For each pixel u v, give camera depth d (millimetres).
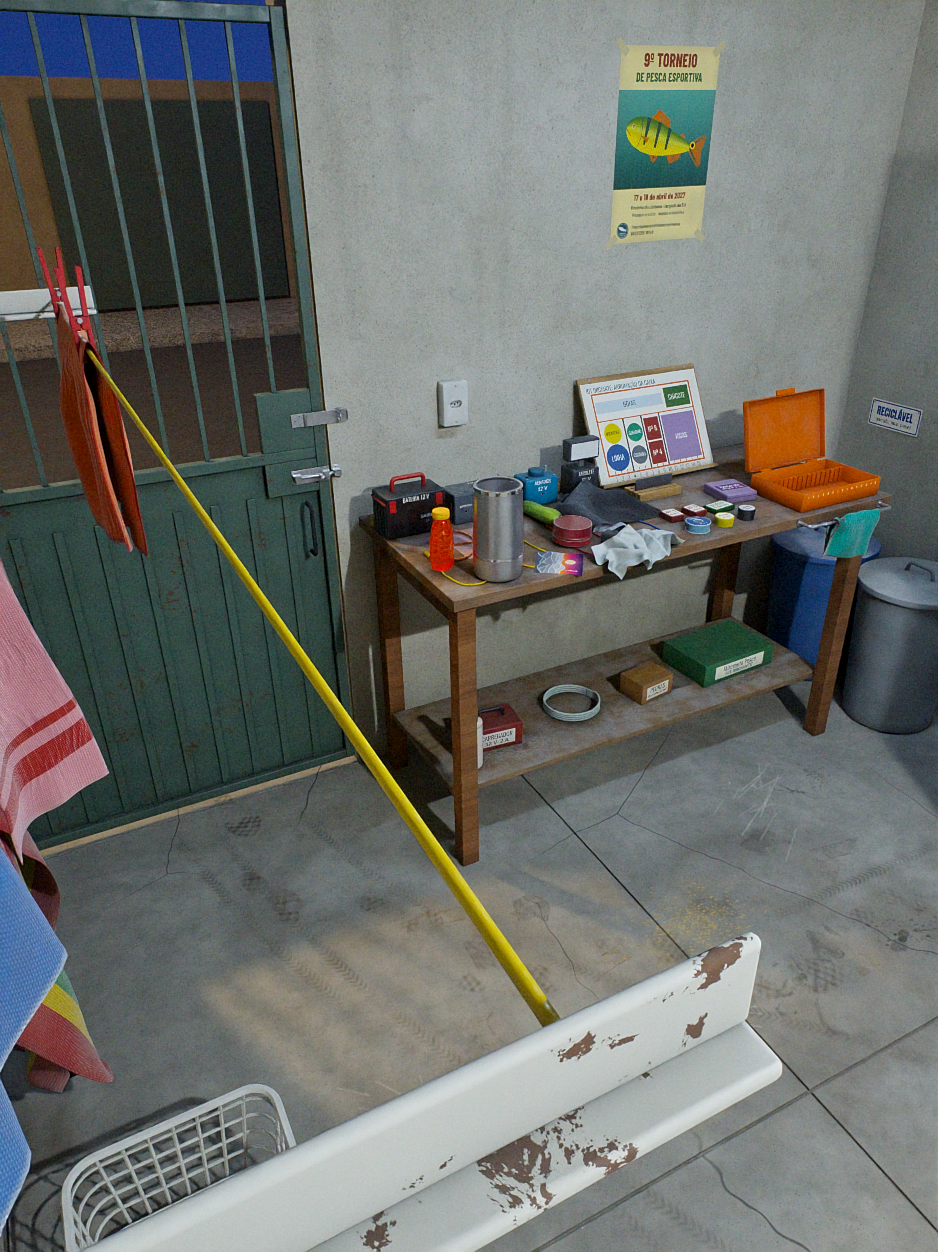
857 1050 1947
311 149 2056
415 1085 1889
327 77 2010
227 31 1899
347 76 2028
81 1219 1672
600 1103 164
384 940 2231
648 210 2513
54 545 2187
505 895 2357
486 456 2611
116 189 1926
